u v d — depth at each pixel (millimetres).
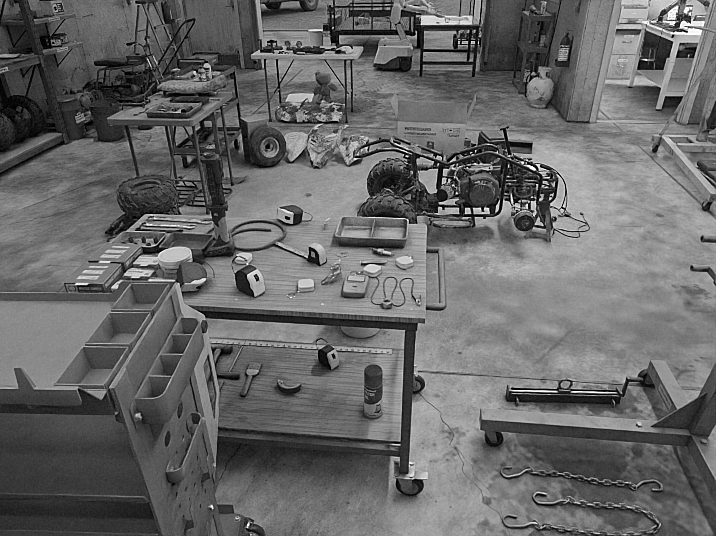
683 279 3134
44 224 3908
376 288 1606
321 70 8988
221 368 2144
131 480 1124
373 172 3882
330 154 4849
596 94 5851
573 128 5838
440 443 2110
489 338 2680
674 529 1783
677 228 3709
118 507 1308
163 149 5400
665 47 8307
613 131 5720
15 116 5092
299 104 6313
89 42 6823
